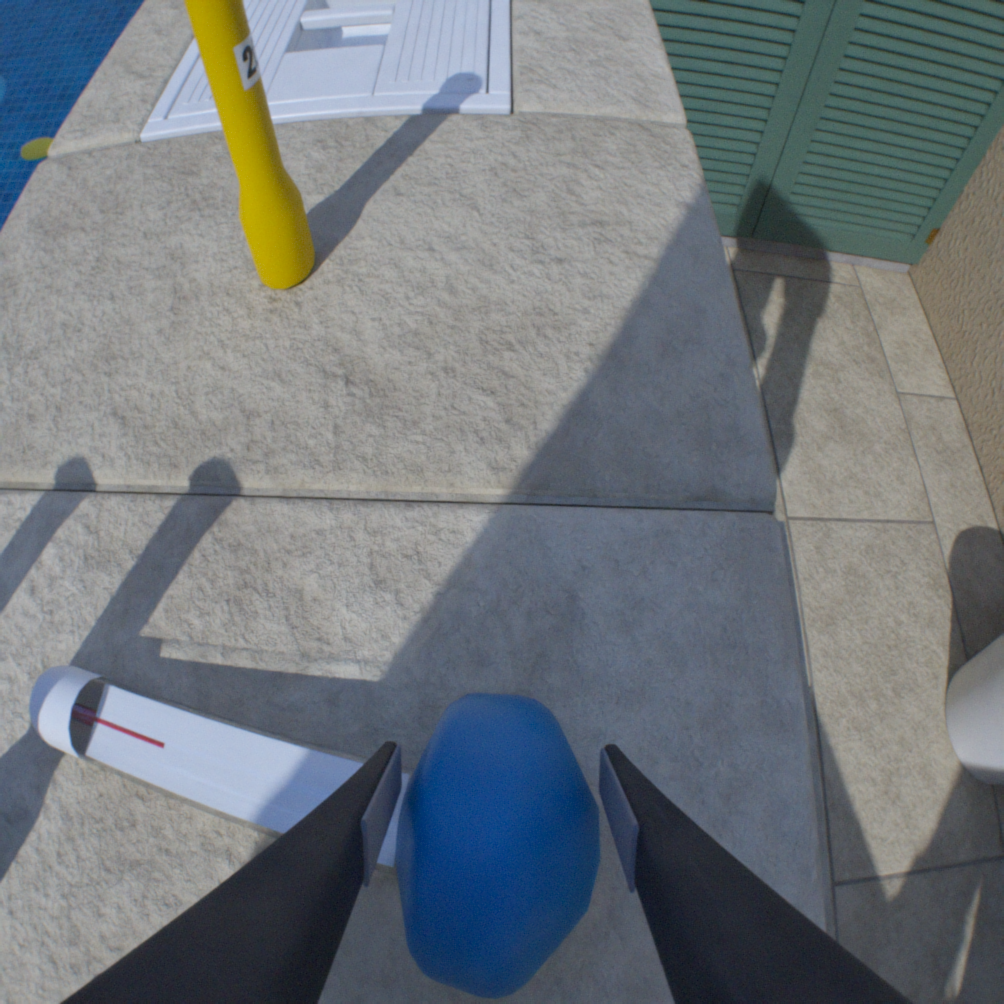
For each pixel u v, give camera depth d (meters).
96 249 0.310
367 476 0.245
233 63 0.197
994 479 1.136
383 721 0.206
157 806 0.192
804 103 1.090
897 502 1.149
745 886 0.084
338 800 0.118
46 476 0.250
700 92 1.112
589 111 0.350
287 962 0.070
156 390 0.265
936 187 1.191
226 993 0.061
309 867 0.092
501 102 0.350
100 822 0.189
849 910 0.845
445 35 0.390
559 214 0.305
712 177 1.272
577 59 0.374
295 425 0.255
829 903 0.178
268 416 0.257
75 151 0.363
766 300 1.376
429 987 0.171
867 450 1.202
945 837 0.877
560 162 0.324
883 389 1.269
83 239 0.315
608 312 0.277
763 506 0.240
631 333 0.272
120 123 0.365
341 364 0.267
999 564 1.083
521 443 0.249
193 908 0.077
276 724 0.205
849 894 0.856
